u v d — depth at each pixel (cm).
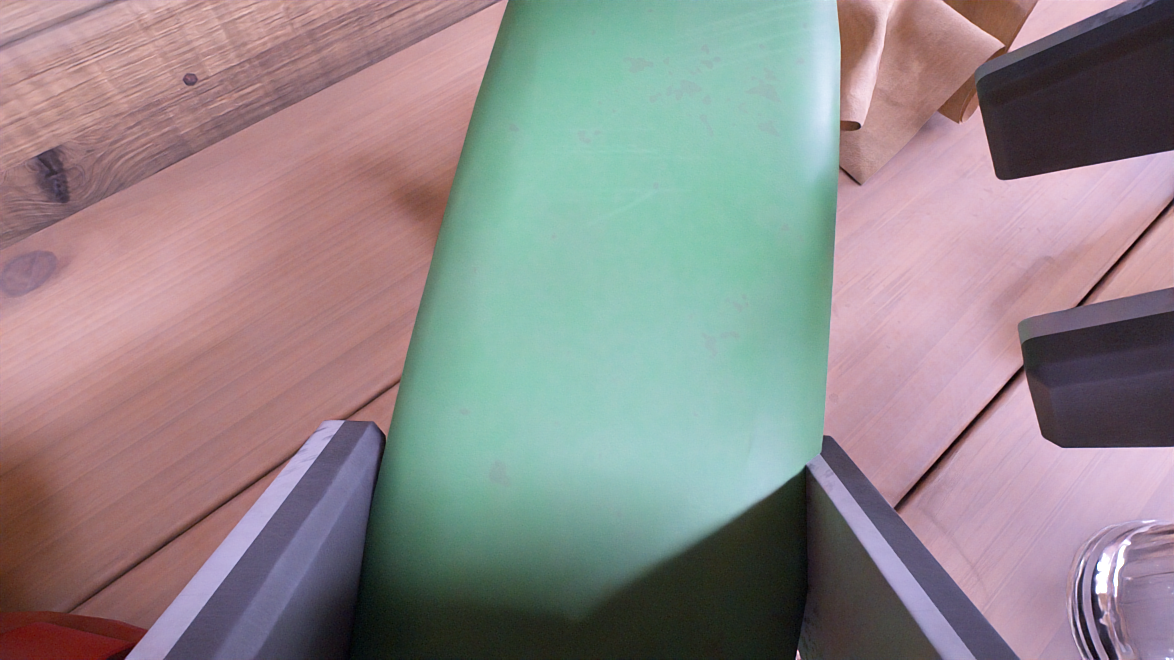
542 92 10.4
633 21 10.9
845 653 7.5
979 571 22.9
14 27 22.6
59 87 24.9
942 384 26.2
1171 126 9.8
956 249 29.4
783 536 8.5
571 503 8.4
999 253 29.4
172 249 27.4
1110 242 30.0
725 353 9.1
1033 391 7.9
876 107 30.5
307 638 6.8
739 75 10.7
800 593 8.5
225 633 5.5
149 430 23.8
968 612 6.2
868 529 7.5
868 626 7.0
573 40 10.8
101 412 24.0
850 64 28.4
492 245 9.6
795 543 8.5
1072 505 24.2
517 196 9.8
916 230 29.7
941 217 30.2
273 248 27.6
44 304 25.9
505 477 8.5
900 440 25.0
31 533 22.0
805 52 10.9
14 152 25.4
